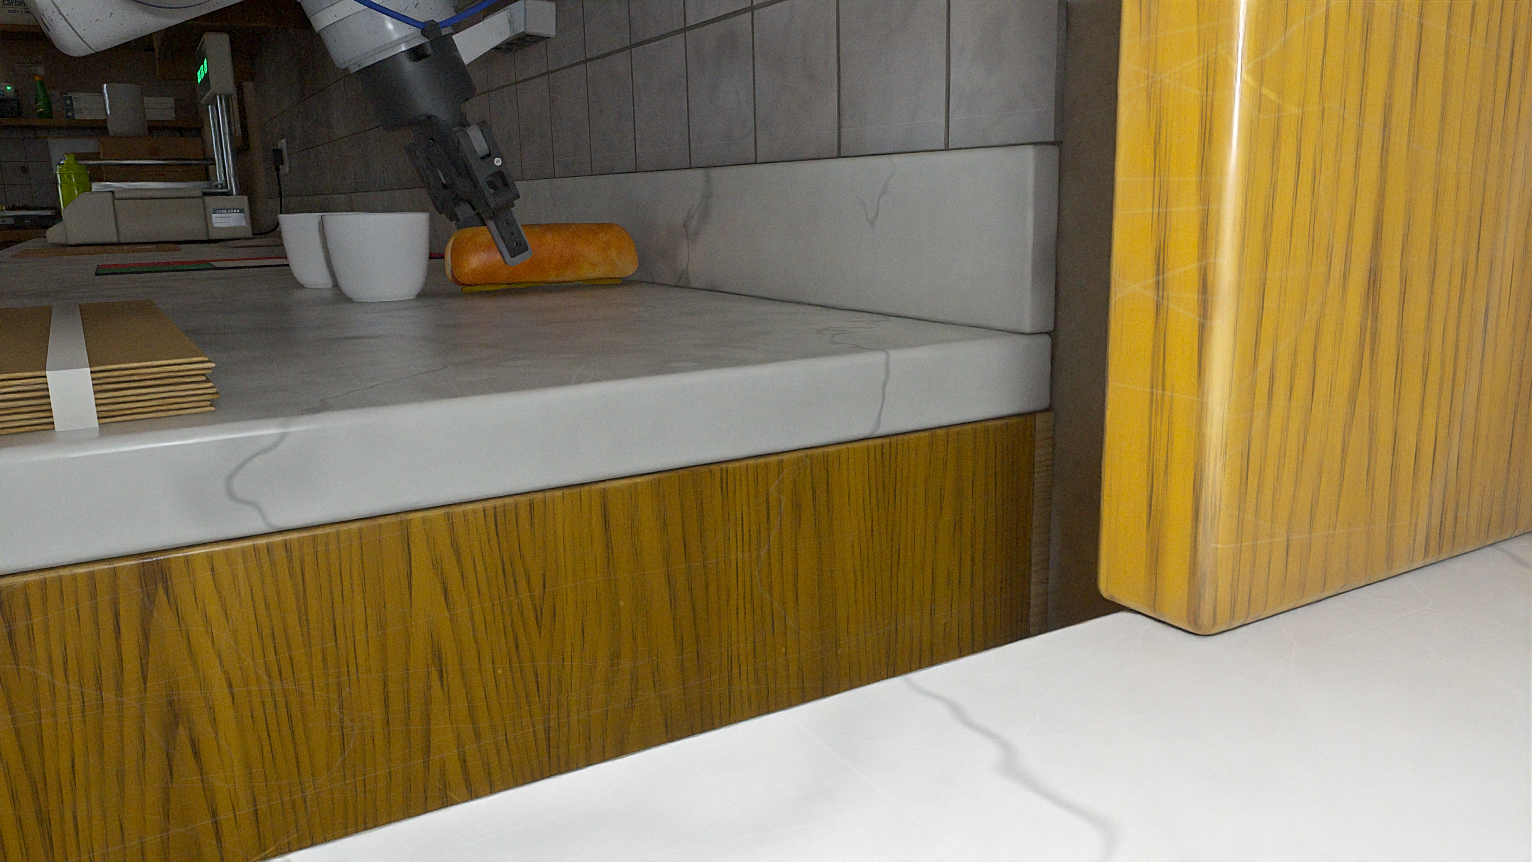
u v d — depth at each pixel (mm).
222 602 371
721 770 137
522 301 775
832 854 119
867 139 648
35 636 345
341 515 386
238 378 459
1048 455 554
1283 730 144
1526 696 151
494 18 820
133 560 355
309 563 383
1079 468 544
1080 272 527
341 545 387
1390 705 150
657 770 138
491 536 414
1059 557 563
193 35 2747
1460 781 131
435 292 871
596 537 436
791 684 497
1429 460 193
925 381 506
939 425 517
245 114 3492
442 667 413
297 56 2421
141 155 3431
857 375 487
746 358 481
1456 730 143
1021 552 556
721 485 461
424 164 831
